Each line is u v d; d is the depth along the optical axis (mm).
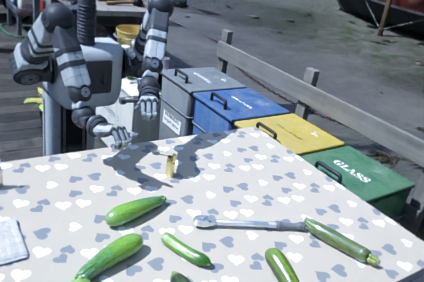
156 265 1040
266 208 1325
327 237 1196
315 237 1232
